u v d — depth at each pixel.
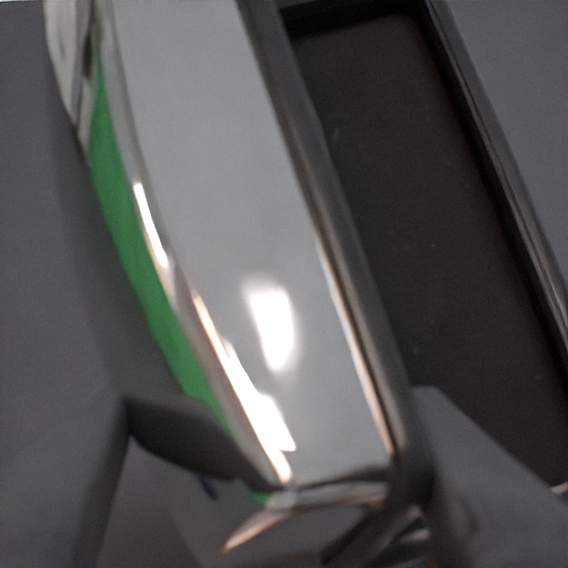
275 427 0.146
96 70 0.167
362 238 0.225
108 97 0.164
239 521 0.149
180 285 0.153
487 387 0.214
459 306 0.220
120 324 0.162
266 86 0.167
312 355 0.151
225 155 0.161
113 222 0.161
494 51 0.588
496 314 0.219
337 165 0.231
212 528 0.154
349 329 0.153
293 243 0.157
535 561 0.117
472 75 0.224
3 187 0.523
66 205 0.175
